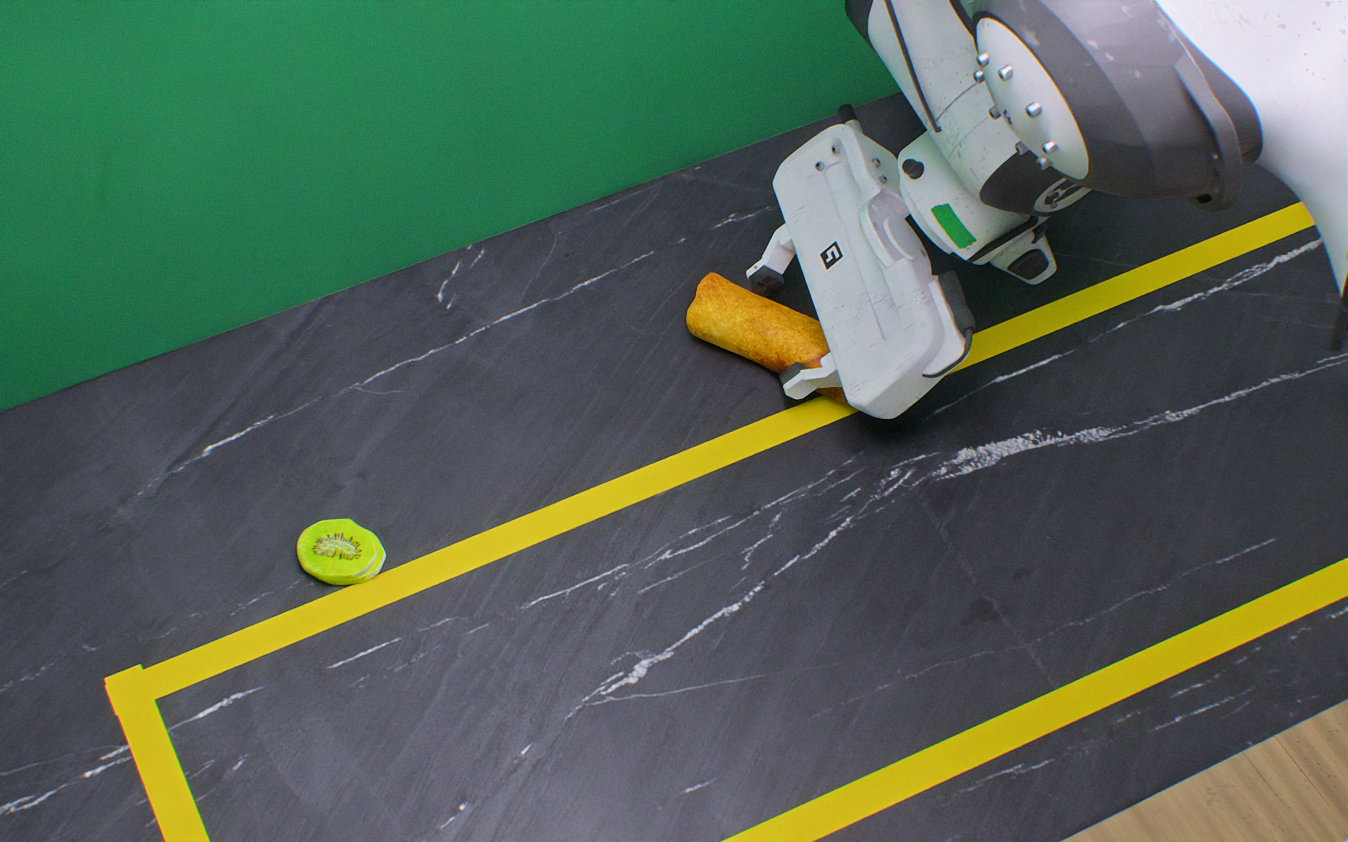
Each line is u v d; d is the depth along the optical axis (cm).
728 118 138.6
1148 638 116.6
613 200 138.4
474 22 120.6
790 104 140.6
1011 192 105.3
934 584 118.8
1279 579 119.2
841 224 123.3
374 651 115.6
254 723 112.6
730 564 119.6
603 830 108.7
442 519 121.4
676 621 117.0
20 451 124.4
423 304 132.3
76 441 124.9
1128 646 116.2
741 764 111.2
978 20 68.3
